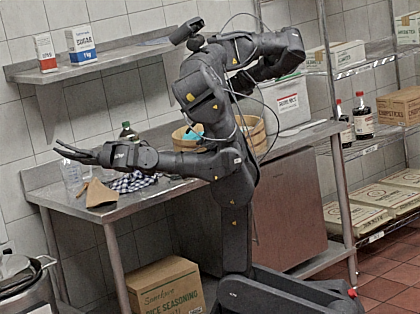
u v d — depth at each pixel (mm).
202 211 3748
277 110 3804
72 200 3305
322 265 3848
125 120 3843
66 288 3658
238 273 3088
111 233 3119
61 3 3580
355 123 4295
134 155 2753
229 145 2736
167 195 3222
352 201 4654
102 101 3756
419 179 4778
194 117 2702
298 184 3723
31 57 3520
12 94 3486
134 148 2764
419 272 4151
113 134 3813
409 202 4477
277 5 4348
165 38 3780
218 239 3712
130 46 3731
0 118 3465
